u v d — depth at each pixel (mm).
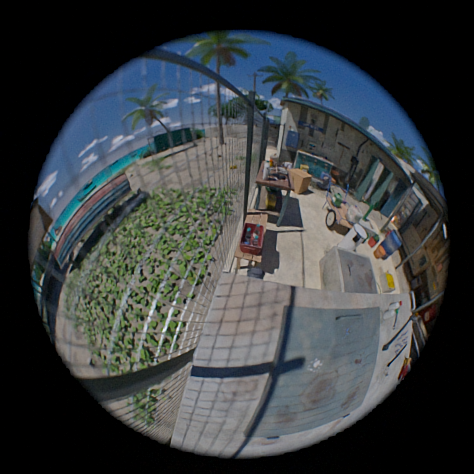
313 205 2584
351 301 441
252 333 405
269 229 2040
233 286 527
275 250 1790
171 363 287
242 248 1203
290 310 416
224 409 168
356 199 3340
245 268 1615
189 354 466
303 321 384
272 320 436
